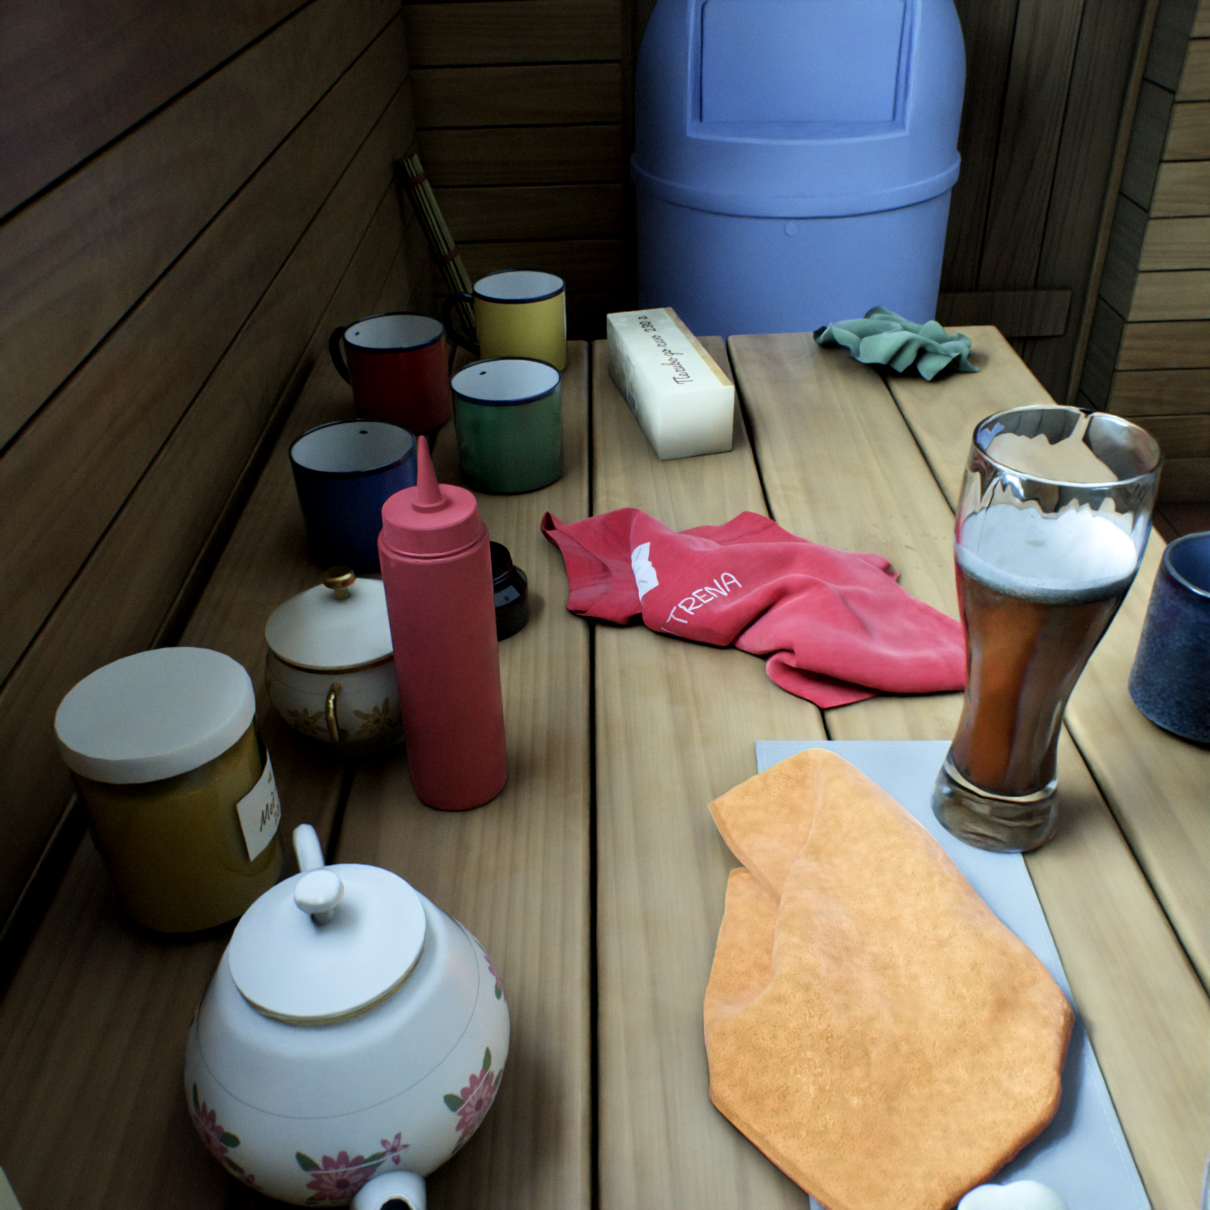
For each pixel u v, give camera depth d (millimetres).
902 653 723
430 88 1952
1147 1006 528
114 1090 507
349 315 1407
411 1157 423
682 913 578
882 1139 466
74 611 664
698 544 797
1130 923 566
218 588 835
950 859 560
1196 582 687
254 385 1017
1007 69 2108
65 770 648
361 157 1513
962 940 519
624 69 2077
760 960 544
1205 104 1985
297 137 1193
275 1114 413
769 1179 466
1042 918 566
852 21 1551
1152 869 596
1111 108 2144
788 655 708
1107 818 624
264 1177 419
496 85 1951
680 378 974
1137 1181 459
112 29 745
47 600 633
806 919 533
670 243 1690
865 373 1117
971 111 2142
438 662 586
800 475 952
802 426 1027
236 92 996
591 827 636
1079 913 572
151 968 560
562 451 953
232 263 969
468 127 1987
